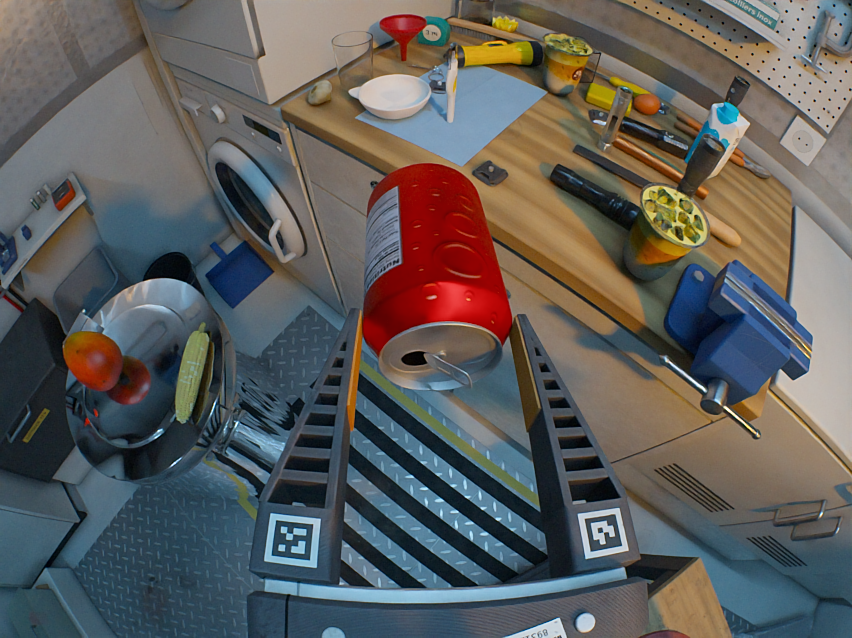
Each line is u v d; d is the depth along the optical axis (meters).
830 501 0.419
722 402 0.335
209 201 1.422
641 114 0.659
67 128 0.745
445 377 0.189
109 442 0.611
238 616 0.945
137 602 0.906
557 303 0.560
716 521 0.774
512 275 0.592
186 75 0.810
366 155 0.583
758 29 0.372
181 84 0.878
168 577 0.976
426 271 0.158
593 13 0.656
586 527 0.105
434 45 0.747
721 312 0.333
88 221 0.989
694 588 0.423
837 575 0.603
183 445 0.627
